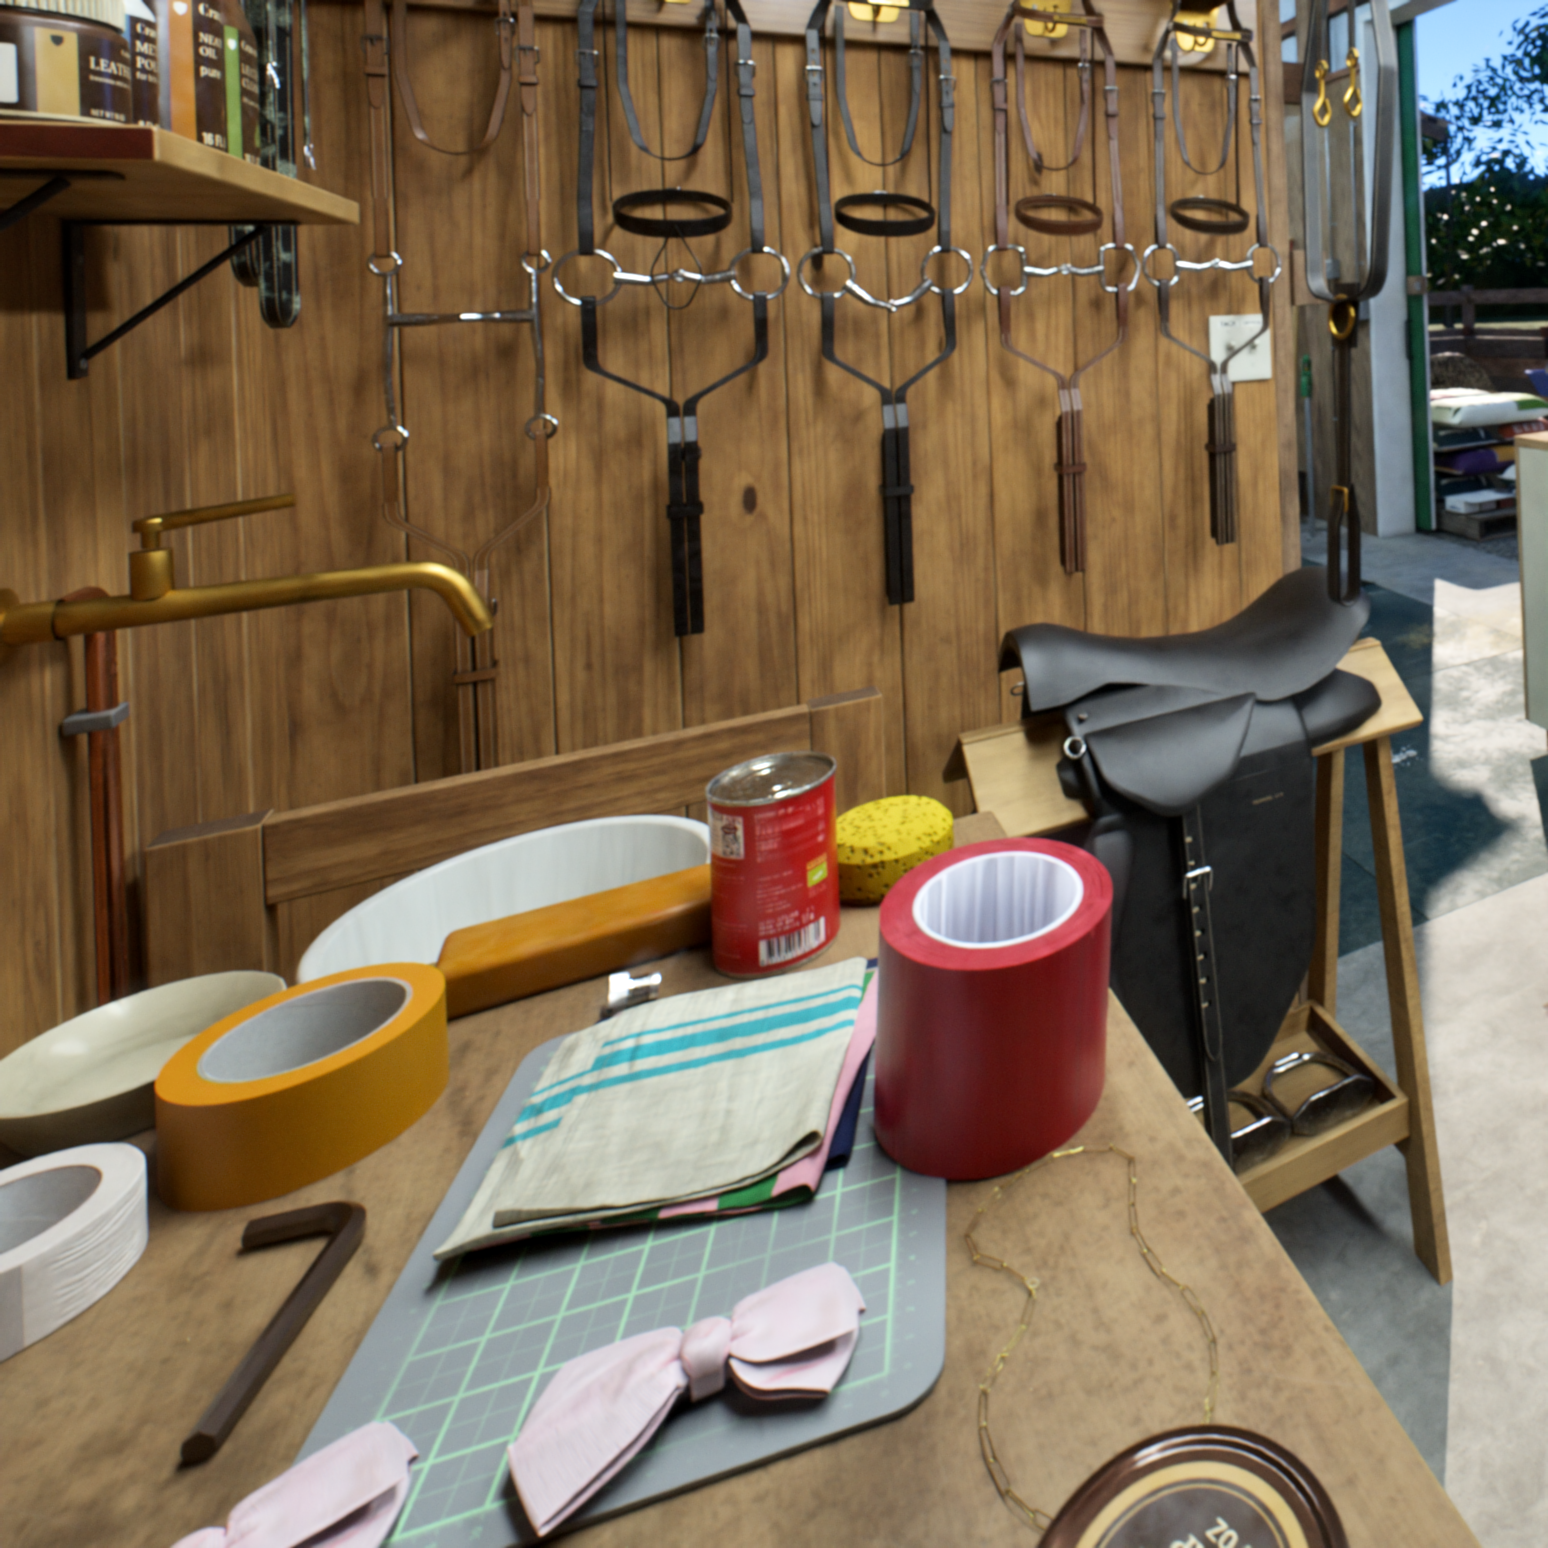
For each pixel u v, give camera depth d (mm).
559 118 1417
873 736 1163
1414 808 2777
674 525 1407
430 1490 382
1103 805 1251
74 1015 806
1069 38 1750
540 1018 644
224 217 858
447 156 1358
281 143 1075
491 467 1374
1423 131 7610
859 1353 426
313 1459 381
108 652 818
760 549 1527
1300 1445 389
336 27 1305
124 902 824
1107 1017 626
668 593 1469
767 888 676
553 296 1410
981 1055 509
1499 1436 1250
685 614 1414
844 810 1147
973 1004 507
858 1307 434
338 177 1303
